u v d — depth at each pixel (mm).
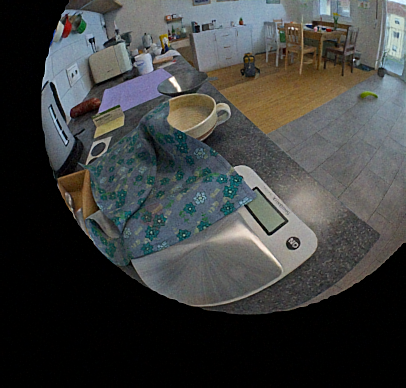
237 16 3644
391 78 2654
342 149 1367
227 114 294
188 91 370
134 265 89
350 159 1254
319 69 3100
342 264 104
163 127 226
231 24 3541
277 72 3129
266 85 2654
